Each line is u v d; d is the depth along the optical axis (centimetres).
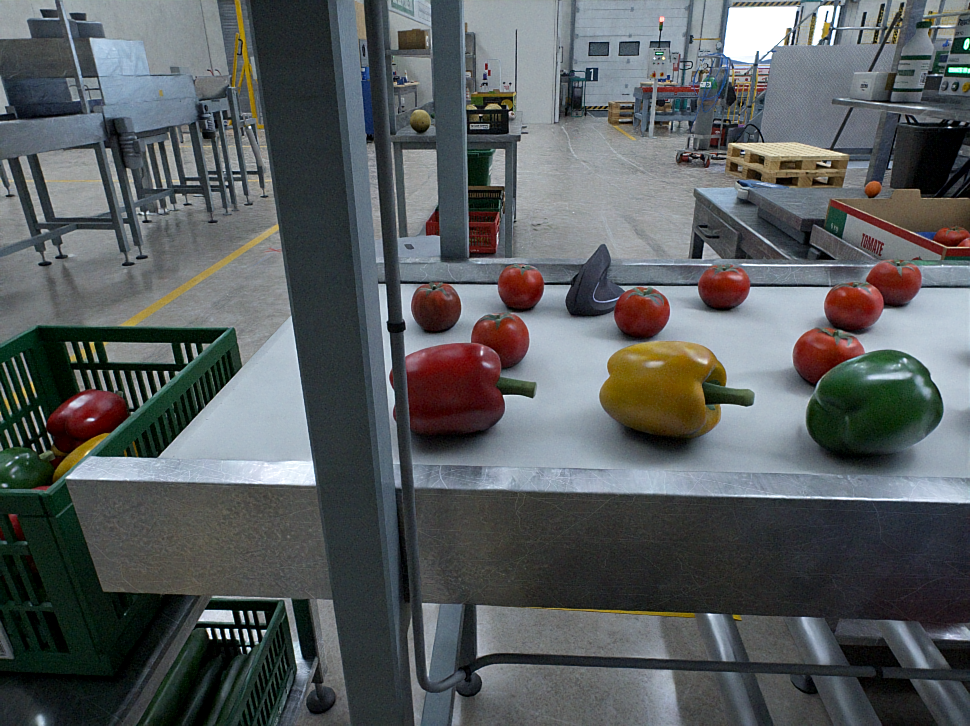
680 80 1742.3
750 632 148.2
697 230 216.4
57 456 88.5
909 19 192.6
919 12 191.6
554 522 43.9
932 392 49.0
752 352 70.3
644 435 54.9
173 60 1609.1
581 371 66.4
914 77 174.6
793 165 688.0
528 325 78.2
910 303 83.9
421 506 43.9
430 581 46.7
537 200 621.0
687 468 50.3
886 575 44.1
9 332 322.4
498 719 129.1
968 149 647.9
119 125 409.9
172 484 44.4
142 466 46.0
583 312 79.9
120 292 378.4
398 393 33.3
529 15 1335.8
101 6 1333.7
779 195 169.6
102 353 94.8
